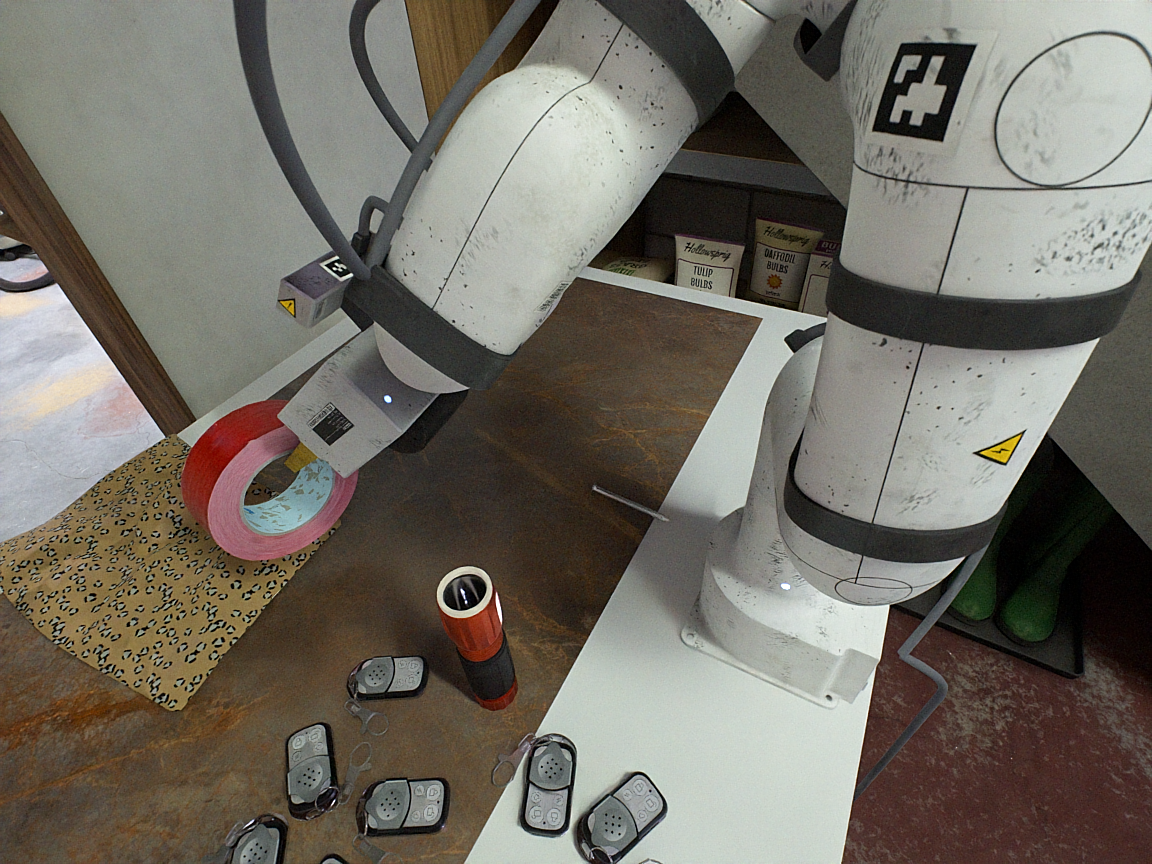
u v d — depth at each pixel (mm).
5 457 1966
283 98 823
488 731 457
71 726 474
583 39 230
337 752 450
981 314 163
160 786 438
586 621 522
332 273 369
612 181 234
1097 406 821
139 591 557
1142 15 124
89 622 542
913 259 165
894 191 160
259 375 923
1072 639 1317
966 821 1079
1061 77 131
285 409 388
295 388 797
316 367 830
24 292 2862
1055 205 145
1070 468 1695
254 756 451
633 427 705
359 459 392
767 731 448
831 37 204
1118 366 779
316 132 882
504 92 224
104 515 631
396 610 539
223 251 815
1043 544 1342
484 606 375
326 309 369
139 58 665
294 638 523
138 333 741
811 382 327
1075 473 1680
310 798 417
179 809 426
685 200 1924
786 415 328
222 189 789
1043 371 176
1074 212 145
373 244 263
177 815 423
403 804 411
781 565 418
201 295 807
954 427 192
